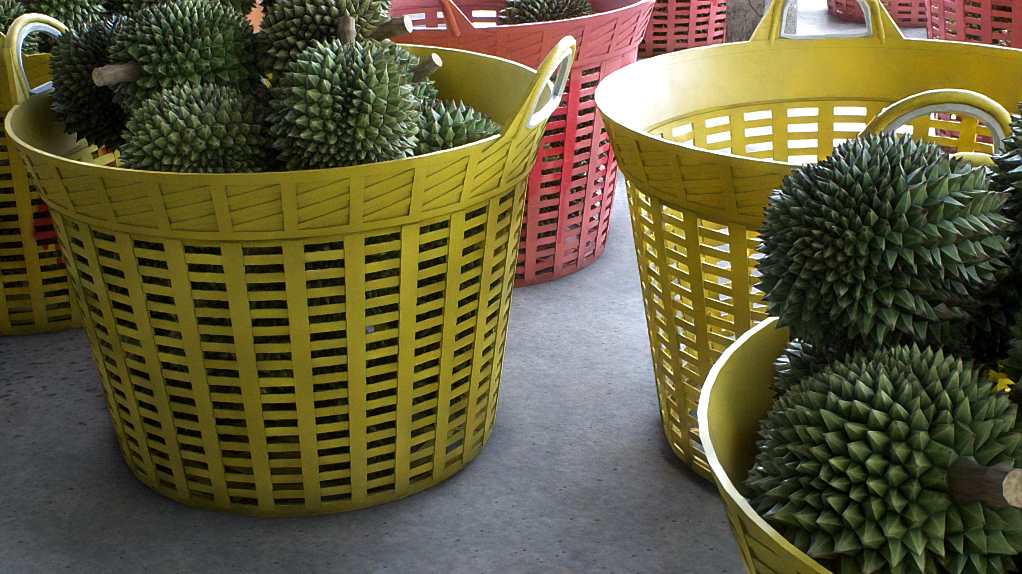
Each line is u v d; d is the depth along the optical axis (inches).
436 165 71.94
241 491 78.54
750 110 92.28
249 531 77.82
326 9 74.72
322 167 70.11
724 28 176.62
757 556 41.10
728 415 47.91
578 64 102.61
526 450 85.47
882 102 92.48
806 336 43.05
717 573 73.14
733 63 92.03
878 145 42.40
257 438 76.68
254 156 72.88
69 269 79.88
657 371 84.29
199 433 84.67
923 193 41.09
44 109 84.43
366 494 79.25
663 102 89.07
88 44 81.37
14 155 96.66
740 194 70.93
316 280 73.40
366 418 77.19
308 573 73.96
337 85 69.69
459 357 79.43
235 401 75.86
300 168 71.19
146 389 82.94
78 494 81.86
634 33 106.11
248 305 73.02
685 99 90.30
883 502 38.10
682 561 74.22
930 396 38.96
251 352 74.28
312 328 73.94
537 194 105.81
